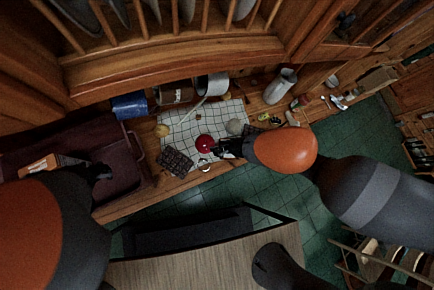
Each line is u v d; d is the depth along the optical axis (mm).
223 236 1148
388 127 2774
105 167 296
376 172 170
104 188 504
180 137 631
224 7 263
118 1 189
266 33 288
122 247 1140
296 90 835
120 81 190
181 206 1361
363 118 2524
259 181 1618
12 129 143
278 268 493
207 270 555
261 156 336
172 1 166
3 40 109
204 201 1424
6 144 363
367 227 165
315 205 1710
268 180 1647
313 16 210
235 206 1352
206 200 1431
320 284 371
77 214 118
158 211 1300
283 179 1697
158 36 213
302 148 259
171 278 516
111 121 443
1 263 65
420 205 130
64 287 87
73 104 180
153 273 506
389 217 142
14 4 133
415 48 894
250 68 761
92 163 515
